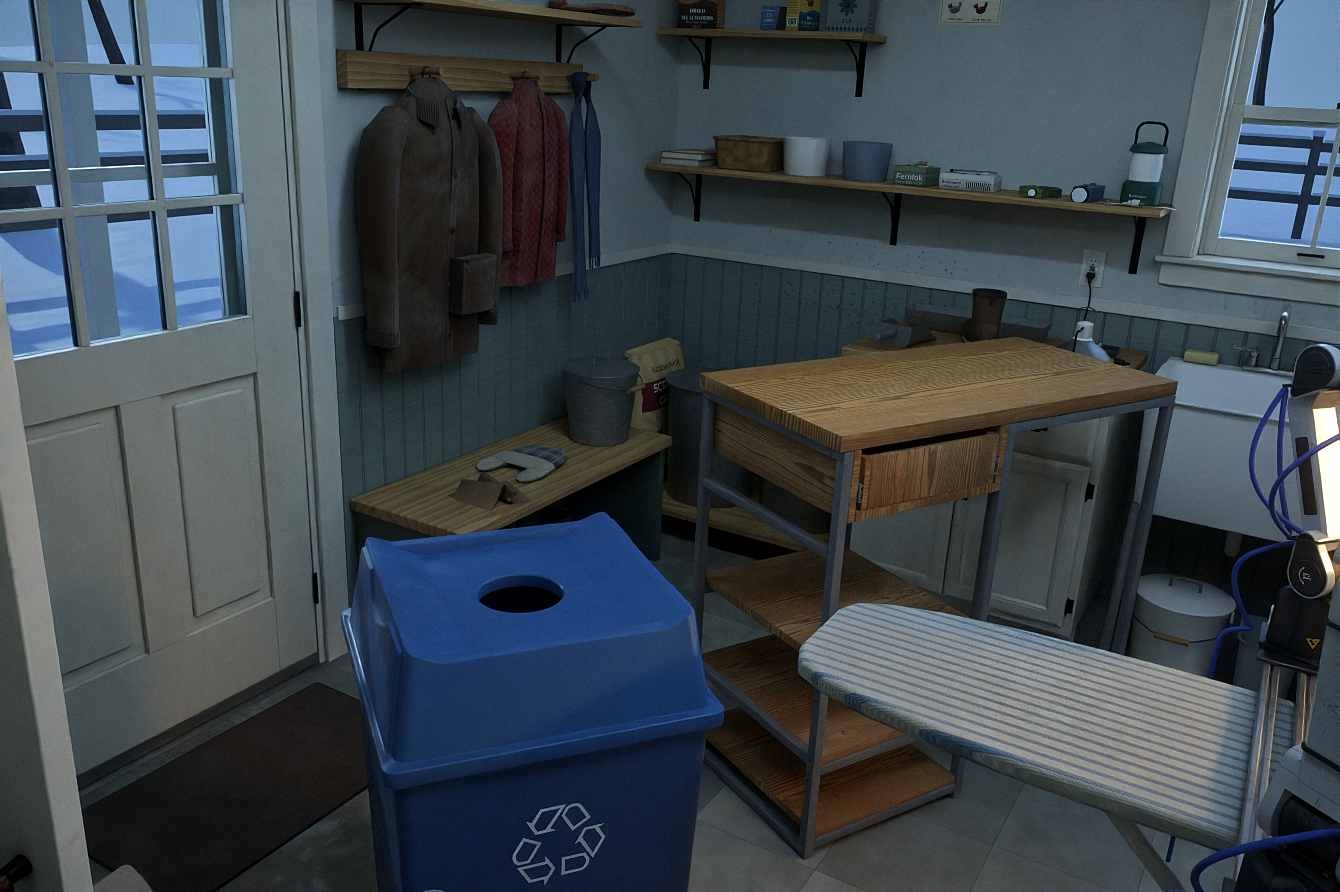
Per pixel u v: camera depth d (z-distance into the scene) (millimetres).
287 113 2629
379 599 1694
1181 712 1434
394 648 1530
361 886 2269
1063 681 1496
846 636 1590
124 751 2601
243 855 2330
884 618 1649
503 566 1853
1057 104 3432
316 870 2308
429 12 2954
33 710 840
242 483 2746
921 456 2216
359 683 1704
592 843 1686
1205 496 2957
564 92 3458
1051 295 3579
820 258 3973
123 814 2437
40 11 2106
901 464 2192
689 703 1666
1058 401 2399
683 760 1695
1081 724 1395
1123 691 1478
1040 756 1324
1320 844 947
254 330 2677
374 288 2828
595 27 3591
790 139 3700
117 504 2470
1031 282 3608
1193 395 3345
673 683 1650
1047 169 3495
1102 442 3053
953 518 3325
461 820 1577
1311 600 1511
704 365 4343
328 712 2856
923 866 2407
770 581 2643
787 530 2298
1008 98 3502
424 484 3194
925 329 3417
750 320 4185
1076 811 2617
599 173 3579
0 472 780
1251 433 2849
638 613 1691
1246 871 1006
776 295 4102
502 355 3522
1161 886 1437
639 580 1771
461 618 1672
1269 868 978
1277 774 988
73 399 2316
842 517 2153
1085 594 3347
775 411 2258
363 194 2765
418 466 3285
